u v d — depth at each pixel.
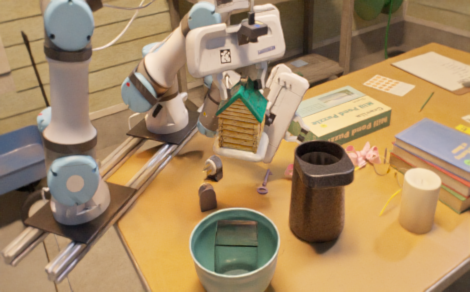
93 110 2.672
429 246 0.843
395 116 1.288
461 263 0.807
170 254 0.870
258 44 0.792
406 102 1.359
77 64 0.690
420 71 1.544
